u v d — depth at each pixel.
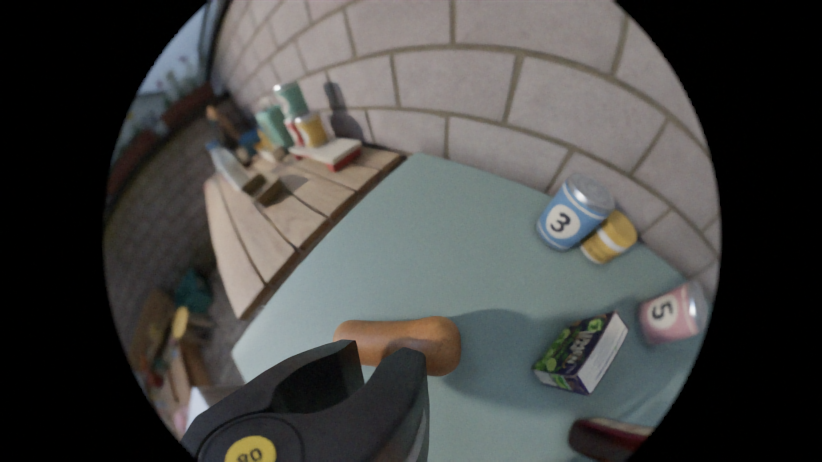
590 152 0.190
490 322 0.175
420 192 0.310
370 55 0.263
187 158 0.677
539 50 0.135
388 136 0.430
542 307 0.175
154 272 0.591
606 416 0.077
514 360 0.147
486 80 0.212
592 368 0.078
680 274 0.128
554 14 0.084
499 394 0.130
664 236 0.151
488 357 0.154
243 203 0.412
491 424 0.113
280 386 0.053
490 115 0.255
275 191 0.378
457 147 0.347
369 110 0.388
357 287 0.216
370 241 0.256
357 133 0.482
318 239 0.373
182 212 0.767
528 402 0.119
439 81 0.253
